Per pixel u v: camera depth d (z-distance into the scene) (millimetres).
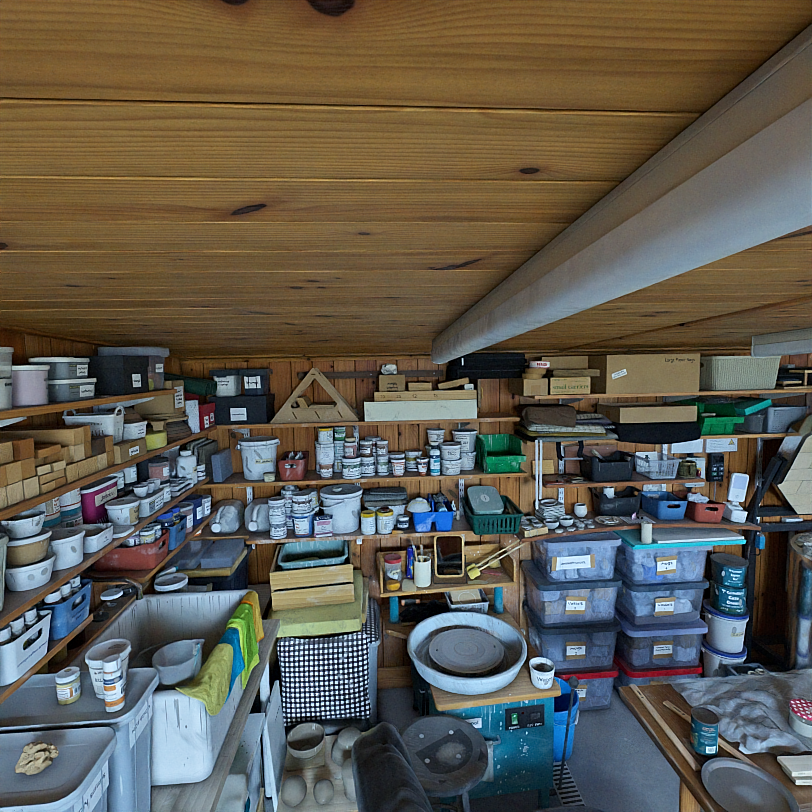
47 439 1225
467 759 1580
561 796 1928
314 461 2609
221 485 2324
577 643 2481
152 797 1231
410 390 2378
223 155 389
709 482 2797
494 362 2399
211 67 284
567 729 1865
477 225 572
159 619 1778
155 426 1747
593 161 415
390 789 806
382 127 353
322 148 382
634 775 2142
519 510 2406
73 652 1413
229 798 1416
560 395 2370
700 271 836
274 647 2494
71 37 257
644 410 2413
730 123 317
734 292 1043
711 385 2470
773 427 2513
